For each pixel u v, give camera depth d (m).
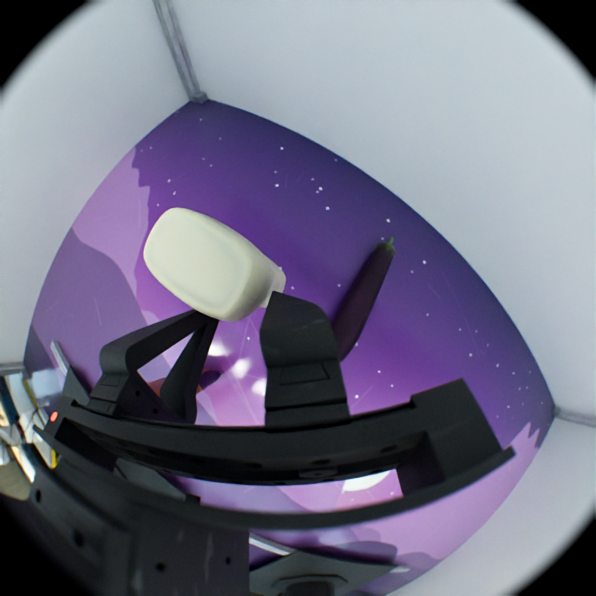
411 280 0.350
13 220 0.142
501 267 0.292
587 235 0.094
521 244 0.221
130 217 0.342
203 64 0.266
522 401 0.331
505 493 0.287
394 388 0.327
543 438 0.315
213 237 0.090
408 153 0.267
